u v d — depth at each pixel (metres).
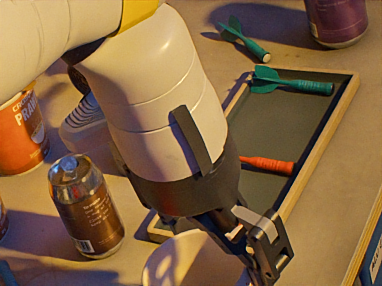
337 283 0.760
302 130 0.914
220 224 0.643
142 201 0.730
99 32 0.440
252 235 0.611
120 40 0.522
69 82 1.142
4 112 0.965
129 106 0.539
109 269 0.872
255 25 1.090
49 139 1.066
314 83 0.941
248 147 0.924
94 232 0.853
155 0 0.461
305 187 0.858
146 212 0.913
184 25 0.531
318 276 0.773
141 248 0.877
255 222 0.618
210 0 1.170
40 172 1.025
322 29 0.980
